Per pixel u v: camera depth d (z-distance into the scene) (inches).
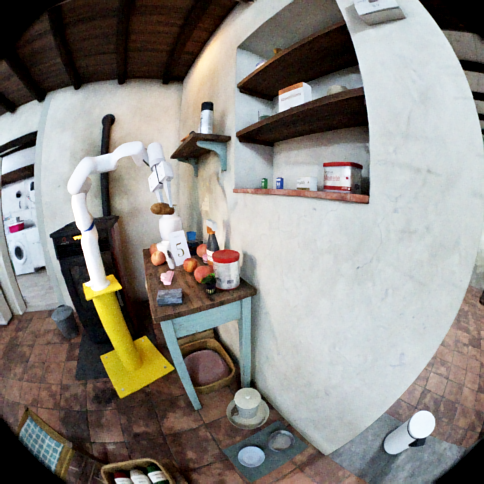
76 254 37.63
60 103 33.74
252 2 16.41
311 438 21.12
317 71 20.20
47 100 28.68
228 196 35.03
